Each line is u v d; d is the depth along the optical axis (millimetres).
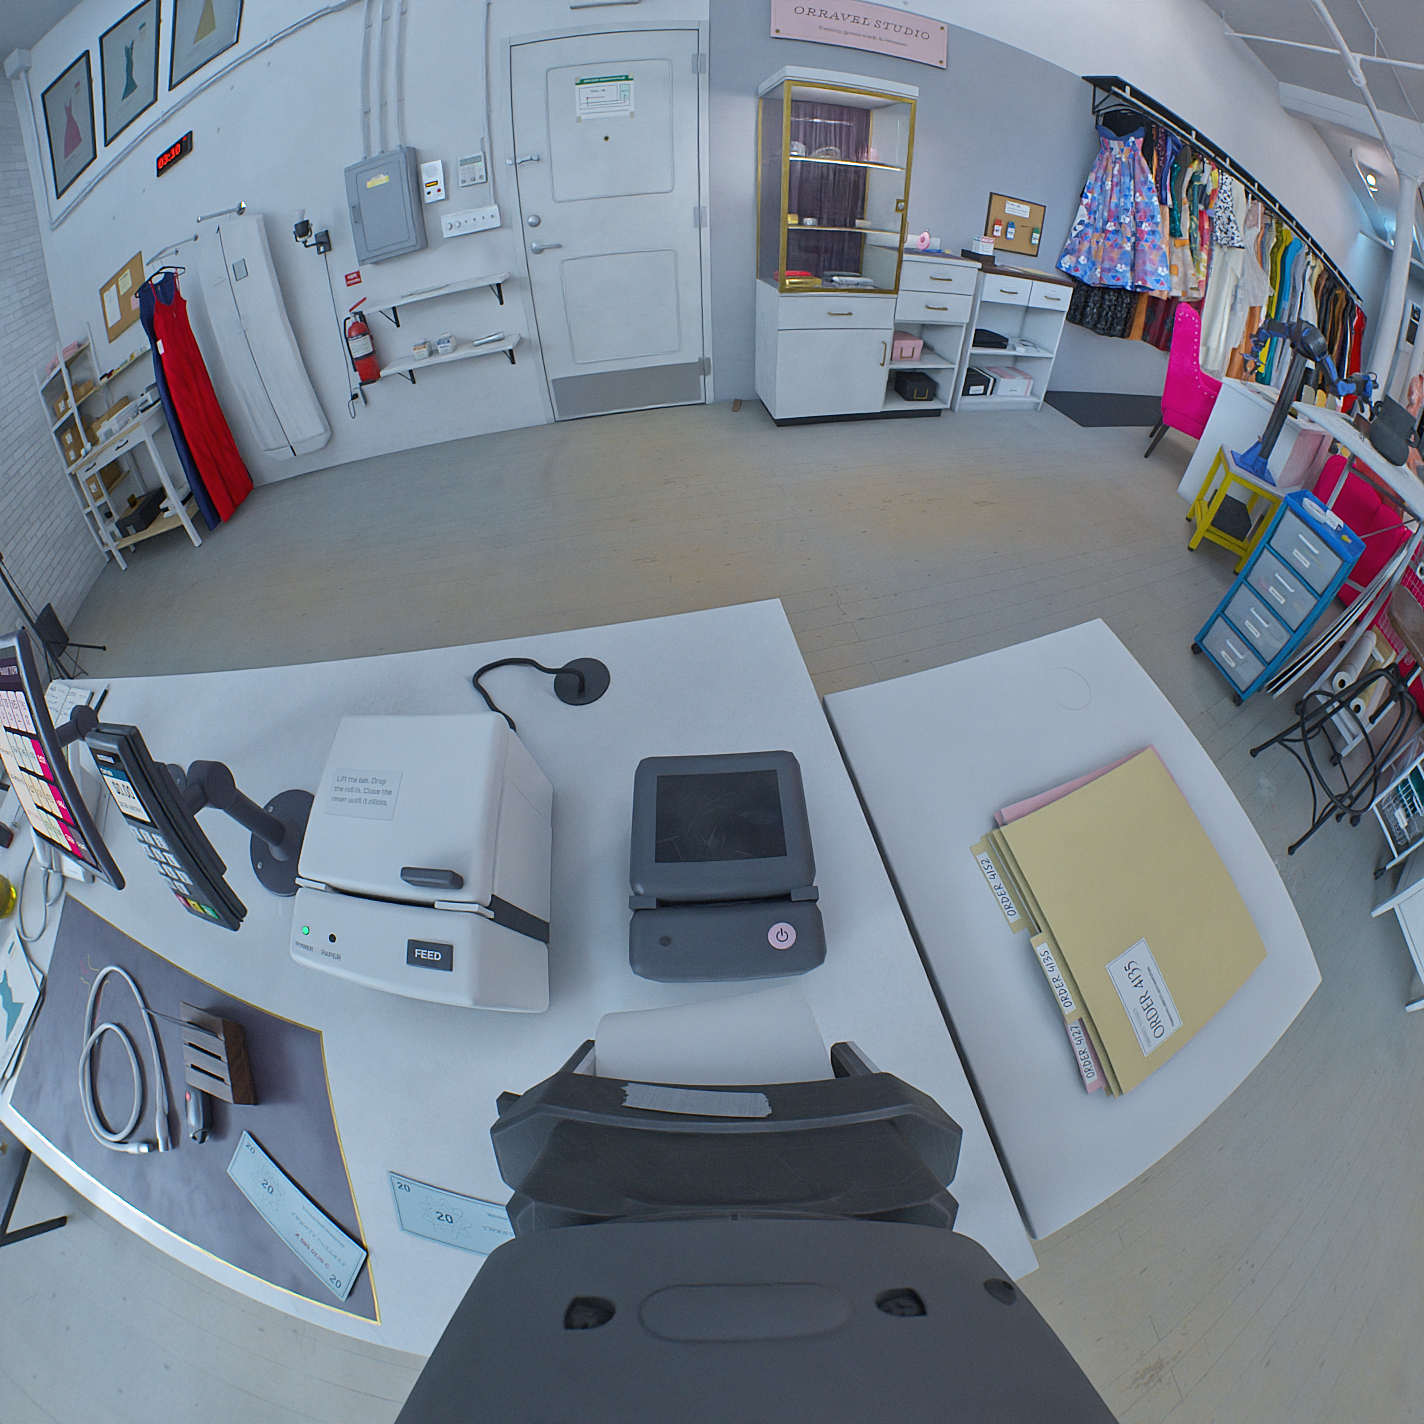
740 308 2551
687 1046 117
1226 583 1678
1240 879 283
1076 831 355
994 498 2132
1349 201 2207
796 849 268
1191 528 2007
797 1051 114
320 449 2308
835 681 1369
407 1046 185
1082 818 364
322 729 393
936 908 331
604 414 2759
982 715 480
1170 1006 202
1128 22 1433
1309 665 1027
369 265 1822
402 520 1948
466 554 1771
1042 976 271
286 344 1766
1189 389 2183
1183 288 2342
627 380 2655
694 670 492
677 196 2086
